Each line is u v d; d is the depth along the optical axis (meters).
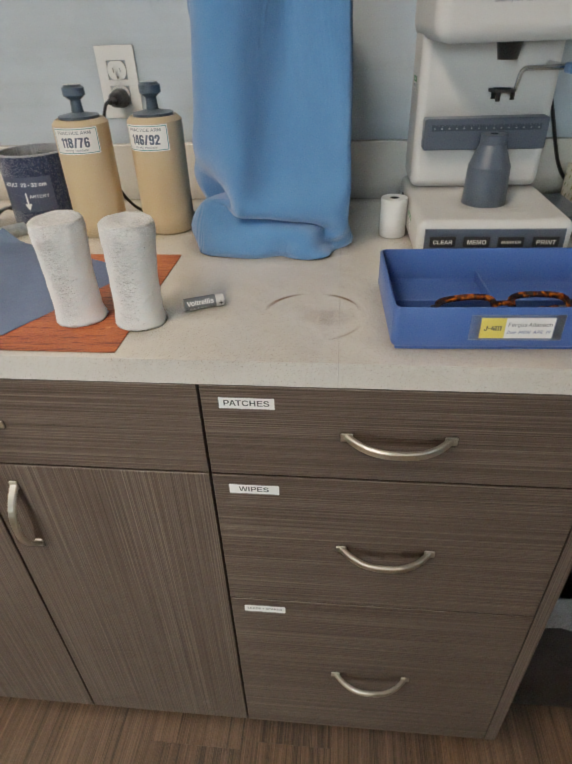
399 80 0.898
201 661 0.882
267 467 0.613
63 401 0.585
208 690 0.938
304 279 0.694
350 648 0.817
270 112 0.682
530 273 0.647
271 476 0.622
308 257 0.744
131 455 0.623
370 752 1.024
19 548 0.749
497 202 0.723
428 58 0.723
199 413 0.577
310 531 0.670
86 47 0.914
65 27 0.899
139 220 0.552
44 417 0.601
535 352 0.529
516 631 0.751
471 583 0.699
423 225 0.695
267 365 0.533
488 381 0.519
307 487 0.626
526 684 1.029
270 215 0.728
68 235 0.544
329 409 0.557
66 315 0.590
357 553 0.686
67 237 0.544
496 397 0.529
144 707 1.001
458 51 0.714
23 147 0.919
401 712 0.919
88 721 1.085
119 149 0.984
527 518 0.621
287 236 0.735
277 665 0.867
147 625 0.834
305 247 0.739
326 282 0.684
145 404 0.576
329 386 0.540
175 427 0.591
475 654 0.794
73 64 0.930
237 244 0.751
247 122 0.667
